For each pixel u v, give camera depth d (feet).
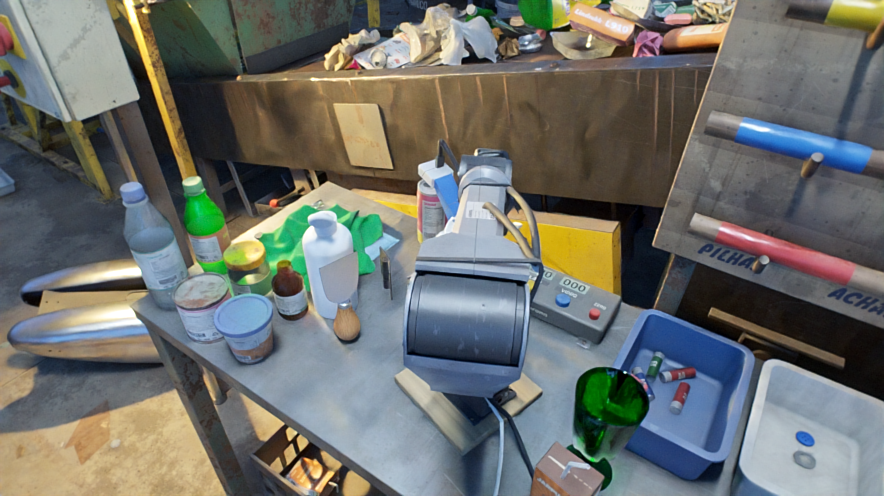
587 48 4.729
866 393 3.065
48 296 5.695
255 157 6.639
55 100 3.158
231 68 6.384
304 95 5.525
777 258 1.881
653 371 2.444
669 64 3.471
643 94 3.601
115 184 8.929
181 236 4.719
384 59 5.357
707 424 2.285
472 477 2.108
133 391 5.756
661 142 3.702
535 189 4.508
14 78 3.302
